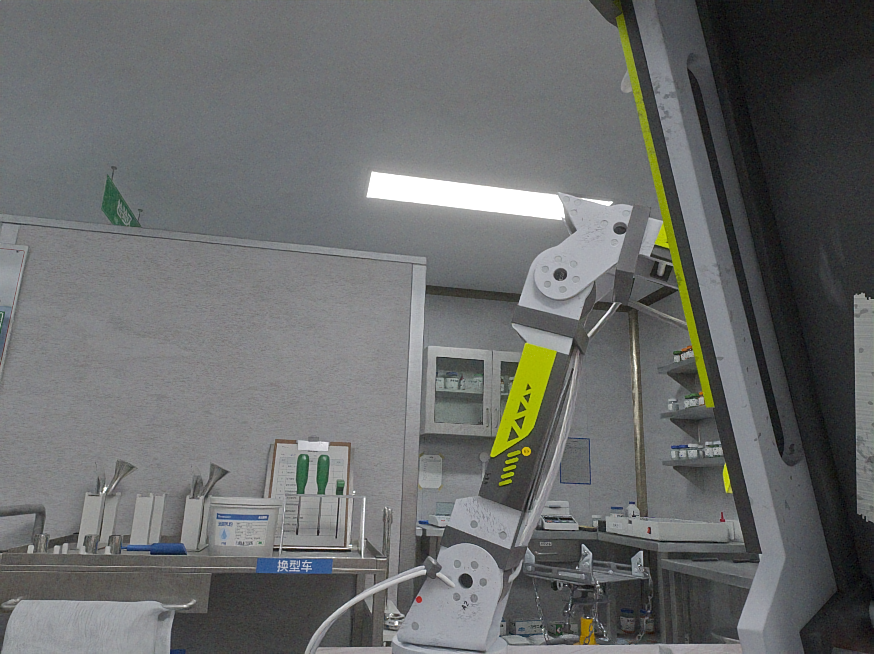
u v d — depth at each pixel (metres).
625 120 2.362
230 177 2.915
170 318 1.927
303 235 3.569
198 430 1.865
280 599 1.797
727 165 0.158
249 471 1.865
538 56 2.031
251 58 2.089
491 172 2.784
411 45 2.001
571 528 3.620
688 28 0.151
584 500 4.264
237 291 1.988
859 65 0.140
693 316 0.144
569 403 0.577
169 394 1.873
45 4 1.881
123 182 3.003
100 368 1.853
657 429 4.245
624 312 4.674
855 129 0.142
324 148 2.634
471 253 3.751
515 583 4.041
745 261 0.157
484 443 4.224
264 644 1.762
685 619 3.630
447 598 0.493
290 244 2.058
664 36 0.143
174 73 2.181
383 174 2.818
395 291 2.091
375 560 1.388
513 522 0.499
